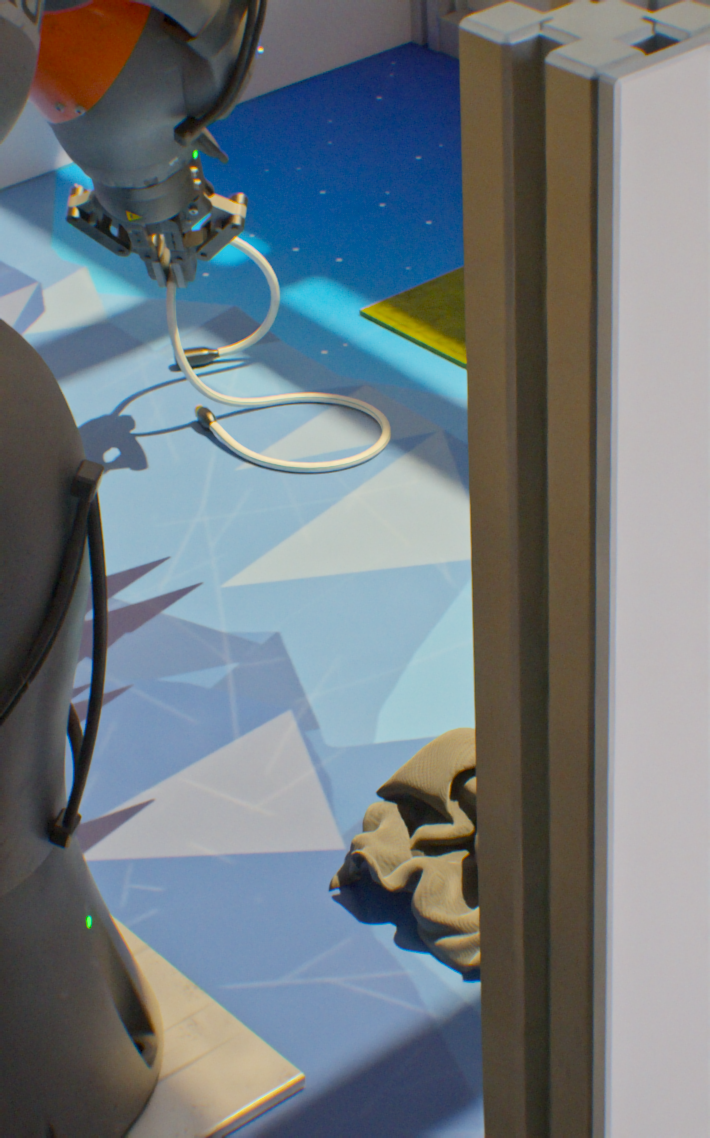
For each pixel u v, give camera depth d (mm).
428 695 1715
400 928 1527
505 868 640
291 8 2514
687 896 630
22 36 1266
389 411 2022
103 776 1658
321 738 1681
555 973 640
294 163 2402
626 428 550
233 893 1559
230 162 2409
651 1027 642
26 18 1269
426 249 2247
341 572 1839
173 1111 1398
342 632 1779
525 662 608
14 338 1231
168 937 1529
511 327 563
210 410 2005
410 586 1821
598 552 567
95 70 1651
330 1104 1412
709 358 558
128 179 1776
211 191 1881
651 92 516
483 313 567
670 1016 646
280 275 2218
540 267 561
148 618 1802
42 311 2182
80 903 1364
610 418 547
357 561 1850
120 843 1602
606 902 612
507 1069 673
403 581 1827
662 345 547
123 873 1578
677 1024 649
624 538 563
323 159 2406
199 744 1681
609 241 527
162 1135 1384
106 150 1739
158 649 1771
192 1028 1451
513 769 622
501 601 601
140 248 1927
